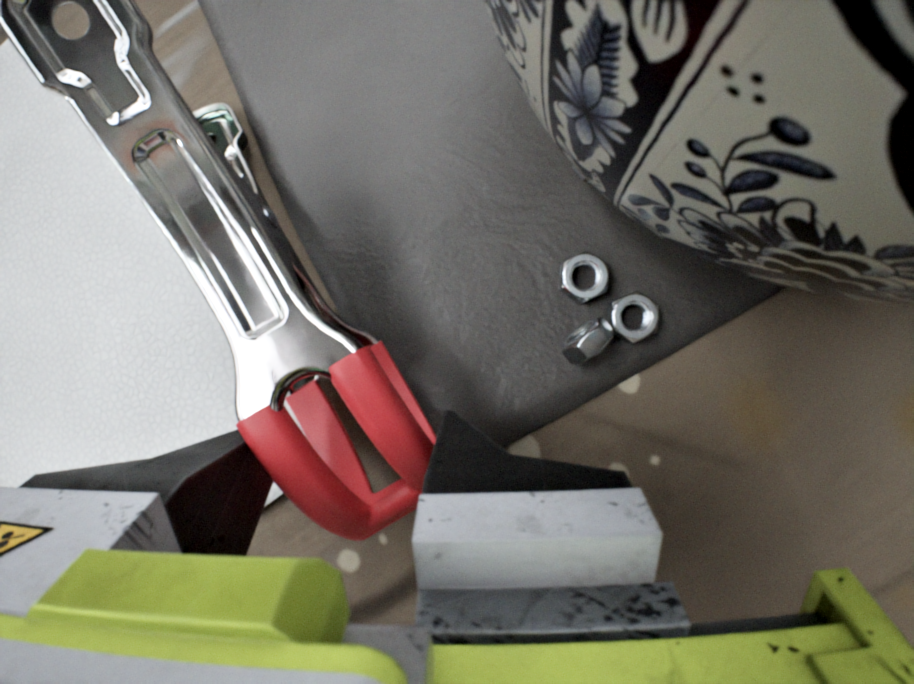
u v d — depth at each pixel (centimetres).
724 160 5.9
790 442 16.0
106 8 9.8
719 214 7.3
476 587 7.4
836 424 15.9
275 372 11.7
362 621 17.3
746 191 6.2
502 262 17.1
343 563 17.4
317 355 11.8
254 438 11.5
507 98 17.3
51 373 18.3
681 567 16.3
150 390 17.9
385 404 11.8
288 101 18.1
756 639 6.2
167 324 17.9
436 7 17.7
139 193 11.4
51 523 7.7
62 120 18.7
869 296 7.9
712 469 16.2
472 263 17.2
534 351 16.9
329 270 17.7
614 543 6.9
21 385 18.5
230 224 12.0
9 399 18.5
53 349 18.4
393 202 17.6
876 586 15.5
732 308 16.3
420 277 17.4
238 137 17.0
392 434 12.0
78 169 18.5
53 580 6.5
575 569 7.2
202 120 18.4
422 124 17.6
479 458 9.9
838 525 15.8
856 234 5.6
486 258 17.2
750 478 16.2
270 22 18.3
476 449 10.5
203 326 17.7
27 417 18.4
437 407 17.1
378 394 11.7
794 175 5.2
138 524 7.8
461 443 11.0
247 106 18.3
